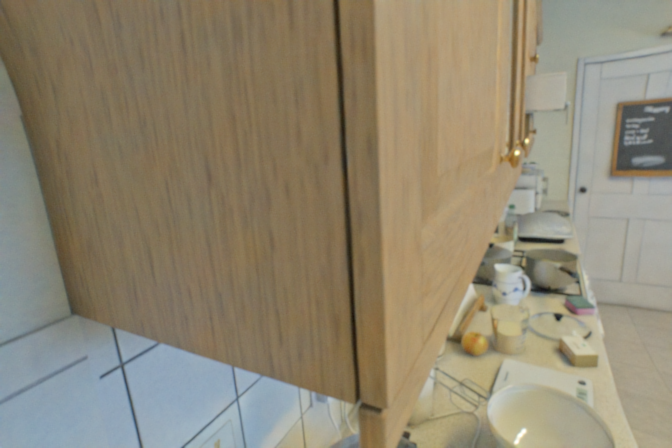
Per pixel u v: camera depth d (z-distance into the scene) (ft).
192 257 0.838
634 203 9.809
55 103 0.949
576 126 9.961
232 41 0.655
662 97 9.100
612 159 9.785
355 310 0.674
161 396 1.461
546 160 10.524
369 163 0.594
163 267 0.895
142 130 0.817
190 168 0.775
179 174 0.795
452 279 1.159
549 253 5.520
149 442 1.421
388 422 0.716
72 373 1.166
